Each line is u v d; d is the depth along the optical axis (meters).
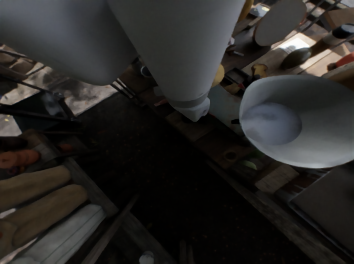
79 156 1.087
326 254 0.114
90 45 0.060
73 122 1.255
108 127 1.227
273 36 0.345
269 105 0.227
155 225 1.047
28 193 0.575
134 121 1.226
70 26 0.051
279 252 0.971
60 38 0.052
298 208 0.239
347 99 0.170
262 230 1.003
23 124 1.066
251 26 0.407
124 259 1.011
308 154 0.176
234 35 0.416
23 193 0.560
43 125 1.056
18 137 0.738
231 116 0.288
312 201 0.228
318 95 0.188
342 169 0.235
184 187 1.091
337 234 0.218
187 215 1.050
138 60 0.363
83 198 0.739
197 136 0.357
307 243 0.128
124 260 1.011
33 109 1.088
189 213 1.052
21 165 0.664
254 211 1.031
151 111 1.236
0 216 1.122
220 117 0.289
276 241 0.985
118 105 1.265
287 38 0.402
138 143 1.183
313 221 0.234
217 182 1.086
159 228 1.042
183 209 1.060
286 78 0.177
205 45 0.050
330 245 0.229
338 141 0.172
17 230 0.462
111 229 0.662
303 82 0.181
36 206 0.553
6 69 1.199
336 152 0.163
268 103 0.227
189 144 1.158
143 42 0.050
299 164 0.154
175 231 1.032
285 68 0.365
